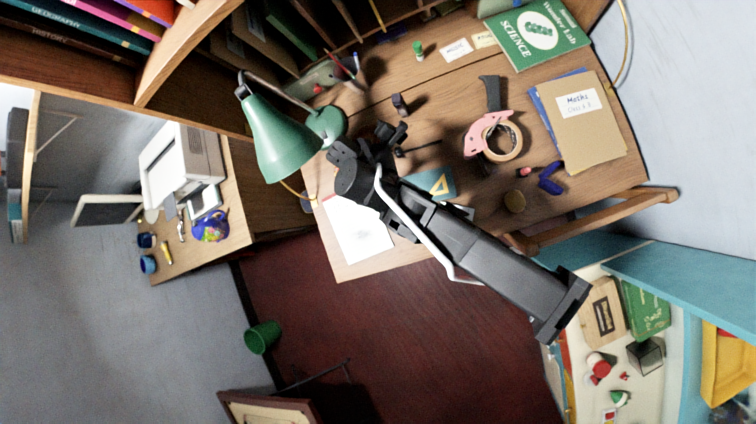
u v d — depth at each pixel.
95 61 0.226
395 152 0.630
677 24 0.235
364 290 1.500
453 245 0.295
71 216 0.804
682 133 0.332
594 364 0.520
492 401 1.277
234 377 1.410
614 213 0.398
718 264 0.264
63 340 0.617
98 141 0.621
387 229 0.665
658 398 0.475
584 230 0.418
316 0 0.524
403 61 0.626
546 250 0.884
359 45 0.663
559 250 0.817
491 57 0.554
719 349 0.215
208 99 0.456
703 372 0.222
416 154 0.631
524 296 0.247
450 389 1.358
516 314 1.229
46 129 0.425
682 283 0.296
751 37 0.116
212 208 0.866
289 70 0.548
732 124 0.207
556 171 0.526
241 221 0.832
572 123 0.489
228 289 1.663
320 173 0.720
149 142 0.795
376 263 0.680
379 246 0.667
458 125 0.594
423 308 1.392
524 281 0.249
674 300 0.283
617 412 0.526
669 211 0.435
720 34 0.164
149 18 0.241
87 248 0.854
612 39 0.421
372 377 1.519
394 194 0.368
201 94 0.439
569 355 0.639
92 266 0.857
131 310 0.984
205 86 0.454
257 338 1.671
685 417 0.232
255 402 1.056
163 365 1.028
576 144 0.490
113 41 0.217
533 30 0.501
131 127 0.665
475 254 0.281
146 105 0.313
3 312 0.410
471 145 0.532
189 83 0.411
